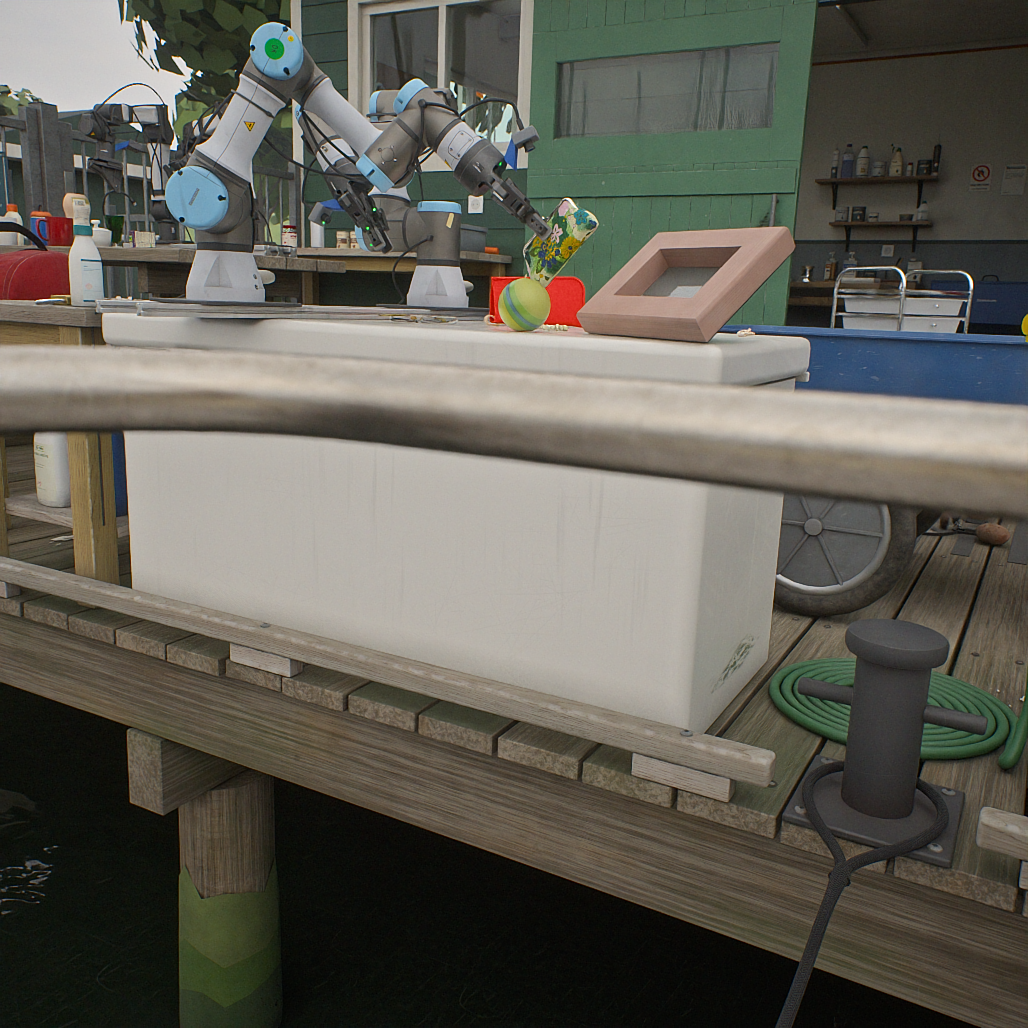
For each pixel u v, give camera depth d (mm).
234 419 281
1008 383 1899
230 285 1592
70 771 3441
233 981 2167
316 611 1699
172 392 276
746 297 1294
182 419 280
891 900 1264
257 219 3425
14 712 3892
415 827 3156
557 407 242
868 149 7484
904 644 1195
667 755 1322
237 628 1691
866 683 1234
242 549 1761
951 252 7327
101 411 273
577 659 1456
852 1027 2362
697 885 1400
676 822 1399
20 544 2431
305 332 1580
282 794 3332
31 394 263
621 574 1396
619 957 2573
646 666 1401
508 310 1440
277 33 1412
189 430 285
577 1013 2368
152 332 1752
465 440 257
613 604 1410
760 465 221
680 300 1310
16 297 2415
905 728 1222
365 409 268
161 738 1936
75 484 1928
